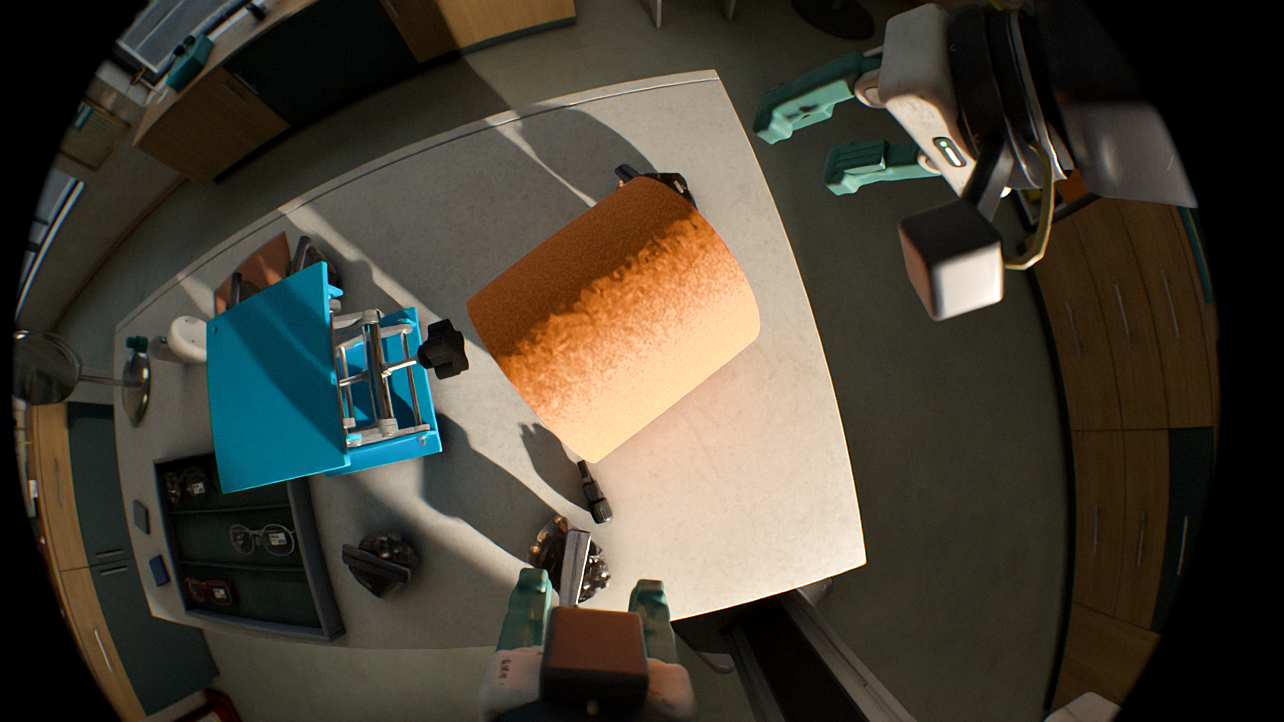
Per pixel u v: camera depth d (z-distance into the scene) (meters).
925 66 0.087
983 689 1.029
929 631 1.094
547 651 0.105
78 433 0.826
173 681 0.891
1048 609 1.038
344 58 1.158
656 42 1.380
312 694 1.195
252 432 0.239
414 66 1.399
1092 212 0.746
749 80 1.338
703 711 1.124
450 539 0.382
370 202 0.427
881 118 1.294
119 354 0.451
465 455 0.389
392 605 0.378
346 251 0.422
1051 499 1.097
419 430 0.351
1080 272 0.876
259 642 1.230
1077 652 0.829
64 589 0.508
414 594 0.378
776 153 1.299
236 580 0.385
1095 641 0.741
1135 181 0.051
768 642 0.759
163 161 1.077
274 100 1.178
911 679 1.075
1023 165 0.083
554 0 1.215
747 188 0.399
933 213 0.089
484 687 0.107
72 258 1.281
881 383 1.200
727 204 0.399
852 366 1.212
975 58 0.073
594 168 0.411
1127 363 0.726
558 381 0.235
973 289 0.084
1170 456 0.532
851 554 0.356
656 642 0.163
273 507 0.381
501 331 0.237
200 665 1.102
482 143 0.424
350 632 0.377
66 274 1.334
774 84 1.331
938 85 0.086
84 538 0.725
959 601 1.096
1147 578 0.552
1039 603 1.049
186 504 0.401
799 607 0.799
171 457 0.384
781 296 0.386
